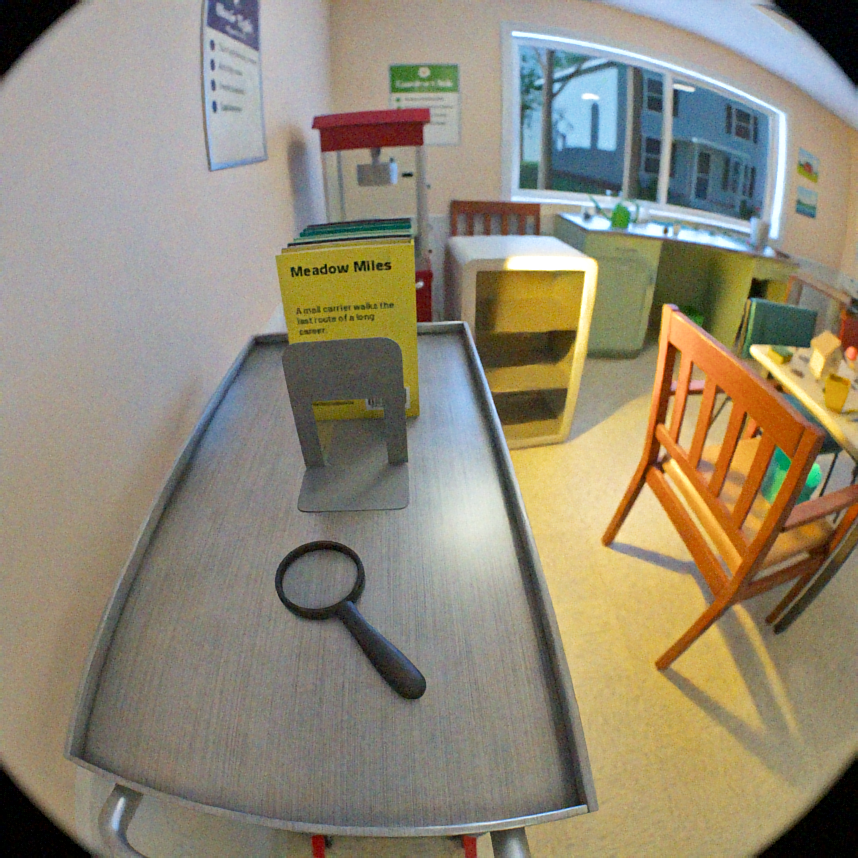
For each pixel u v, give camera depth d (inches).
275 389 26.65
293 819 8.21
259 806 8.41
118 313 19.60
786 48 42.50
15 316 11.72
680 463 42.31
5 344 11.27
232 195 34.61
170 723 10.19
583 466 73.76
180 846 13.55
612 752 35.16
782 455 41.35
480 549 16.53
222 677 11.92
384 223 23.70
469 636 13.50
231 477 20.06
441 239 106.71
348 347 17.13
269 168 44.52
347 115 49.53
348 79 80.98
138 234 20.71
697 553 40.11
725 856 17.92
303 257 18.54
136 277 21.10
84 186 14.80
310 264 18.76
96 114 13.80
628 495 53.90
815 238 101.54
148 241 21.94
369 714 11.26
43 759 7.93
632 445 77.91
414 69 80.32
